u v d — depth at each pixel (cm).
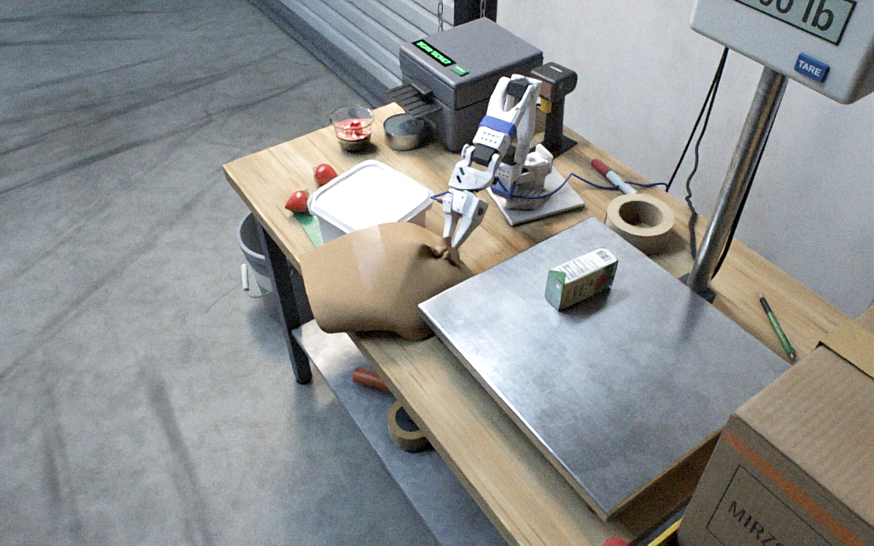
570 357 97.7
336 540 160.3
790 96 142.8
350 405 158.1
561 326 101.8
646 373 95.6
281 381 192.4
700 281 108.0
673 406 91.7
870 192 136.5
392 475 146.0
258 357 198.6
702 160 169.5
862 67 70.9
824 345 65.2
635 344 99.2
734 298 114.1
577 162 141.4
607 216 122.6
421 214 118.9
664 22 162.1
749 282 116.7
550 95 129.2
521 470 92.7
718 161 165.6
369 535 161.0
